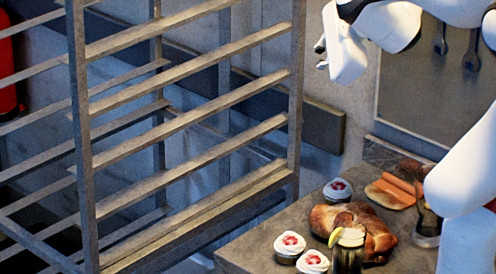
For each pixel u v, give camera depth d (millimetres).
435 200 1940
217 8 2368
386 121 2613
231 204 2625
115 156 2298
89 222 2268
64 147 2821
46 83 3592
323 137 2766
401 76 2530
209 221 2574
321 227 2385
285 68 2669
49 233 2877
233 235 3202
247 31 2851
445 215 1950
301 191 2932
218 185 3165
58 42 3459
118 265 2406
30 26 2572
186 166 2507
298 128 2710
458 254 2049
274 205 2796
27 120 2687
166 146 3267
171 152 3260
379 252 2316
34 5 3434
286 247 2310
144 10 3107
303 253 2332
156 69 3003
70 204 3763
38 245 2465
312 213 2413
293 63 2623
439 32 2390
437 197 1934
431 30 2421
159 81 2326
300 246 2317
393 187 2584
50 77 3563
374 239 2323
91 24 3261
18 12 3512
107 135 2950
